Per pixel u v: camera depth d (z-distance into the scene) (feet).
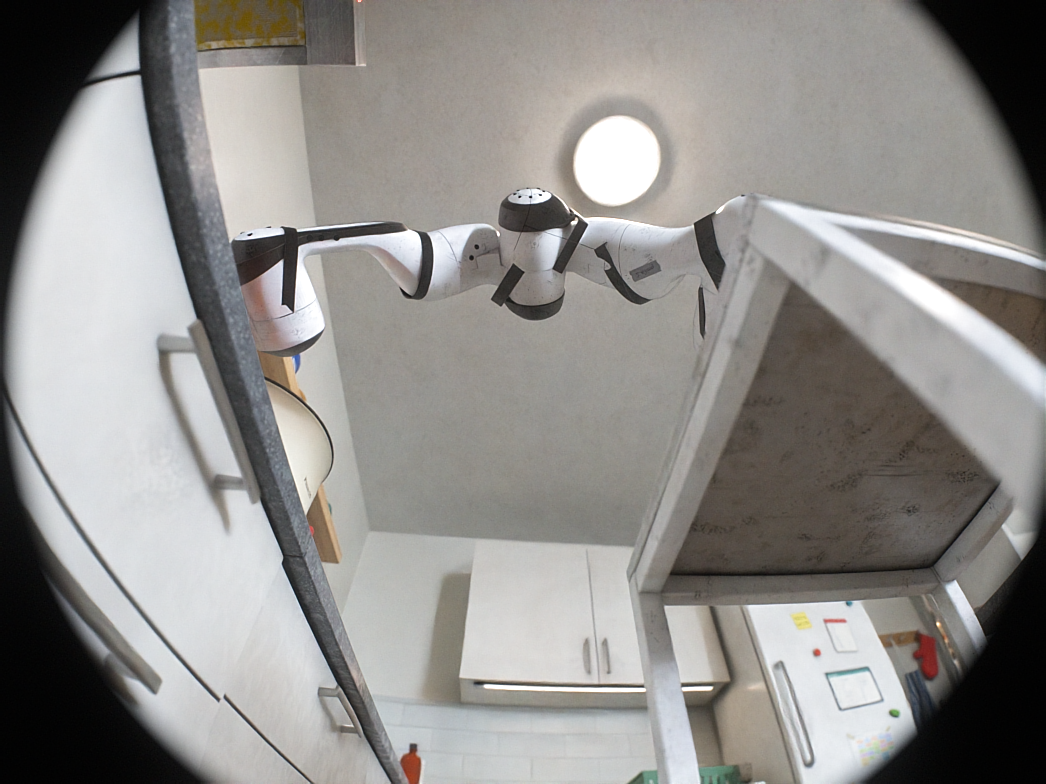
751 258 0.835
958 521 1.345
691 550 1.377
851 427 1.110
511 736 6.382
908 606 8.459
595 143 5.182
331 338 6.712
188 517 1.014
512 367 7.067
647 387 7.265
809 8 4.452
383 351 6.917
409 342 6.830
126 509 0.813
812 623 6.041
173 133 0.806
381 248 2.194
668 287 2.271
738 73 4.876
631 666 6.368
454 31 4.690
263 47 2.510
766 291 0.830
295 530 1.474
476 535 9.311
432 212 5.786
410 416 7.607
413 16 4.599
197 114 0.845
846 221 0.766
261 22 2.440
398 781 3.307
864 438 1.131
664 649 1.227
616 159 5.242
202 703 1.020
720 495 1.241
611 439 7.868
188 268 0.962
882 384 1.037
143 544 0.859
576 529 9.192
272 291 1.949
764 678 5.555
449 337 6.780
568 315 6.575
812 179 5.497
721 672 6.331
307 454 2.801
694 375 1.065
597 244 2.352
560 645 6.573
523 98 5.072
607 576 7.609
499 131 5.267
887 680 5.283
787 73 4.848
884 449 1.154
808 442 1.136
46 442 0.618
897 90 4.850
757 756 5.310
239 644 1.228
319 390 6.408
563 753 6.230
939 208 5.612
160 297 0.889
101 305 0.733
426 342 6.829
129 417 0.821
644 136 5.152
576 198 5.687
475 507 8.839
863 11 4.402
